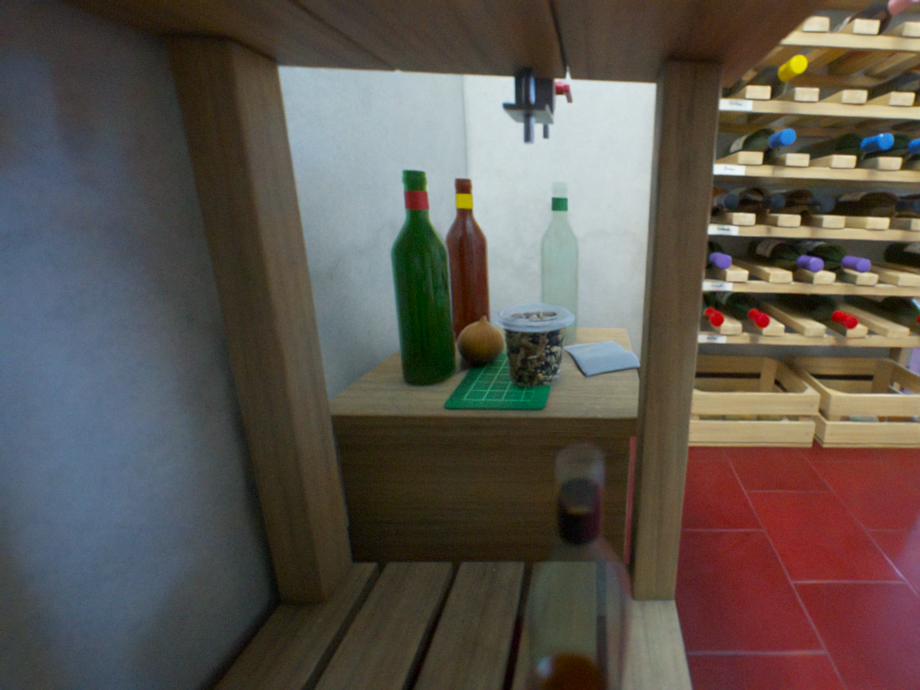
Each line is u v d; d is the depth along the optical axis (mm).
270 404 365
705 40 272
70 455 262
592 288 1139
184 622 339
